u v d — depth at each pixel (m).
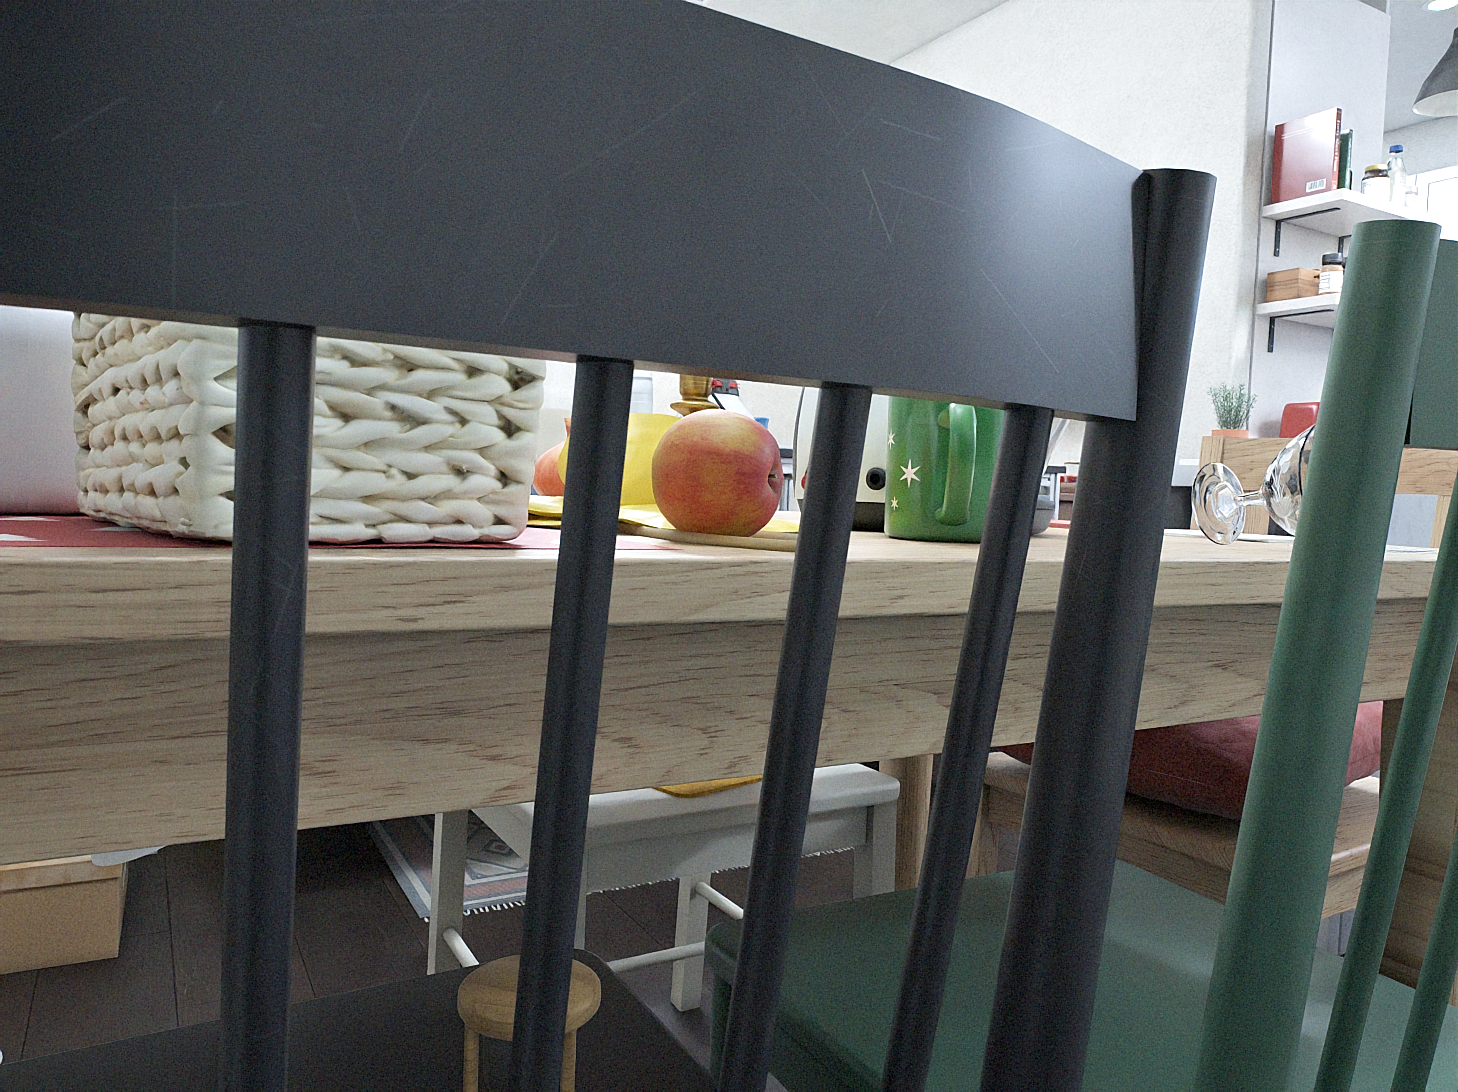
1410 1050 0.463
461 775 0.444
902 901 0.833
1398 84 4.688
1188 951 0.761
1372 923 0.418
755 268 0.220
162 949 1.682
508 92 0.191
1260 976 0.385
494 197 0.190
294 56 0.172
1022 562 0.289
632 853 1.028
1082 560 0.324
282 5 0.170
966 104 0.249
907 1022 0.312
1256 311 3.245
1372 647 0.782
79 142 0.157
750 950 0.273
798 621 0.258
